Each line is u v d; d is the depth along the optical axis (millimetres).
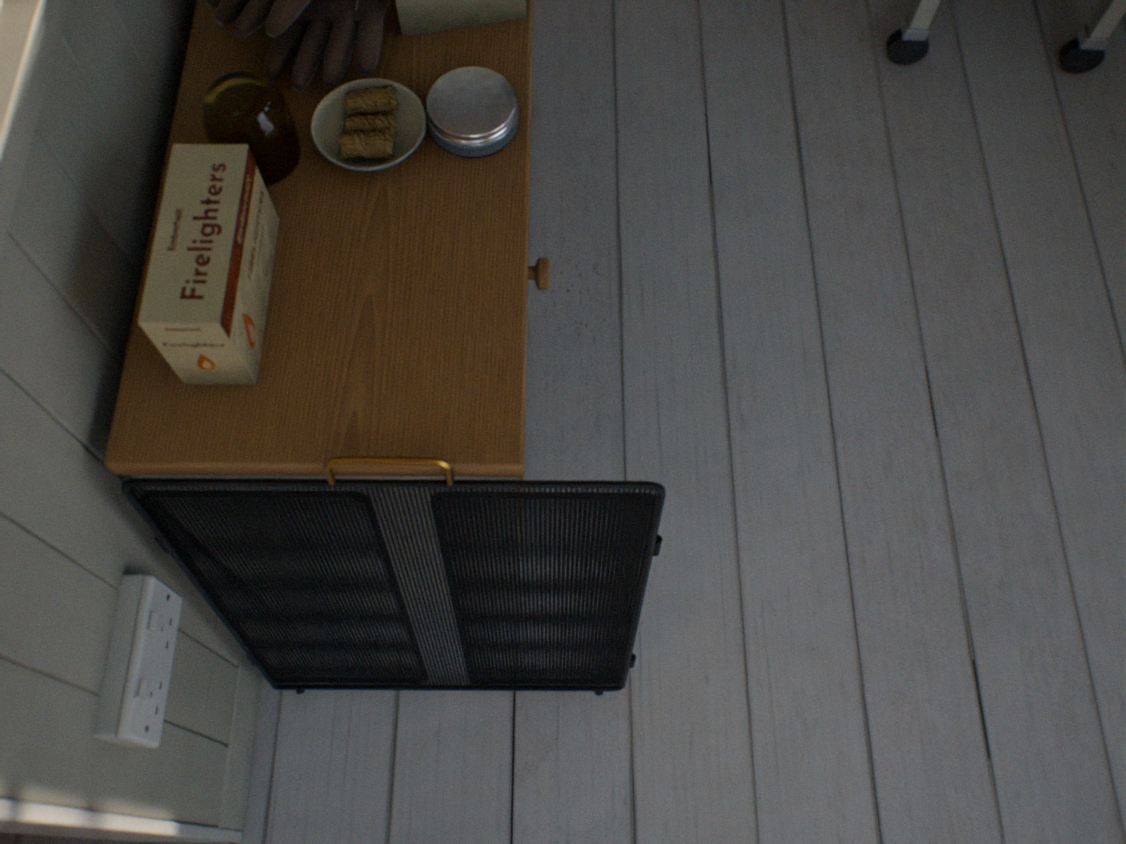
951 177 1742
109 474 918
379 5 1025
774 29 1876
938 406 1566
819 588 1449
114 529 930
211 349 828
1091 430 1552
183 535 988
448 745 1359
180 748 1100
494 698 1384
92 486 885
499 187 975
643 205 1714
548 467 1521
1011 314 1633
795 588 1448
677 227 1697
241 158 851
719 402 1566
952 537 1482
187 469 865
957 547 1475
